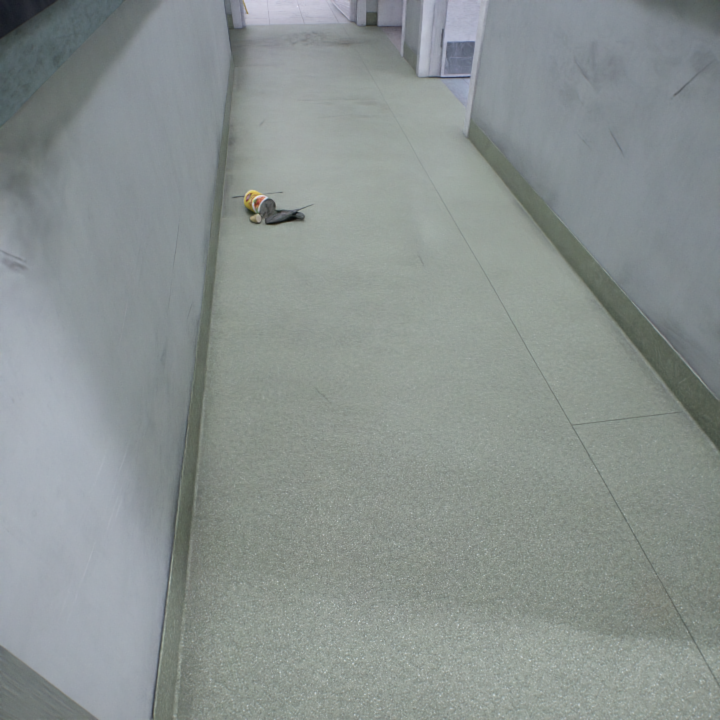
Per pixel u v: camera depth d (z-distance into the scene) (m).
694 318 1.251
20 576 0.454
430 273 1.737
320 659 0.884
